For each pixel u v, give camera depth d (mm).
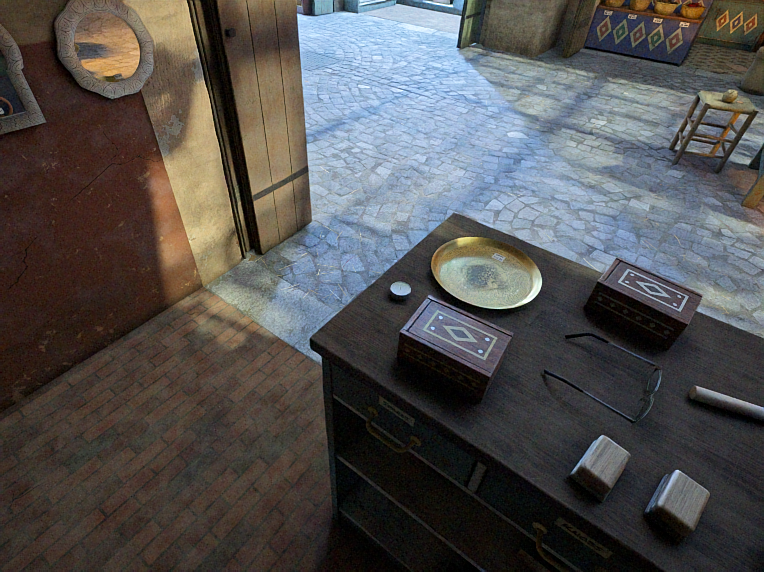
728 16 5679
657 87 4478
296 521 1267
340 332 743
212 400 1549
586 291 850
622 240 2408
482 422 628
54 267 1417
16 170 1222
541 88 4304
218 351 1712
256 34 1601
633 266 809
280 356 1707
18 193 1249
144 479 1337
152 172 1549
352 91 4003
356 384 738
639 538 523
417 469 974
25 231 1305
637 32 5139
